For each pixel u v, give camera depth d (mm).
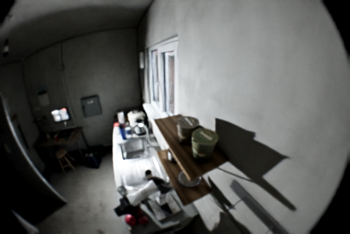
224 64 372
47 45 1137
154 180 588
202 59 479
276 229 109
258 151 284
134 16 1278
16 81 796
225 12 286
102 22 1235
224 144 438
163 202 675
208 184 573
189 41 534
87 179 1683
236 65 324
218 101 441
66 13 585
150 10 1007
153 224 618
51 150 1619
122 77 2134
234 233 312
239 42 286
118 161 1253
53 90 1584
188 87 638
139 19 1434
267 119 251
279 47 171
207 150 375
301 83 139
